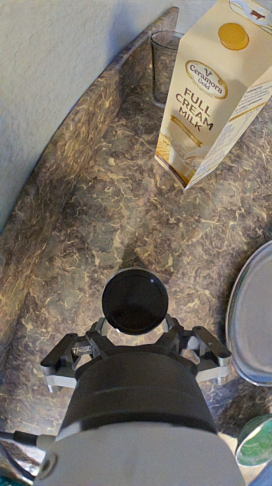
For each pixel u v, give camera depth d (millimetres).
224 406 276
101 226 305
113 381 80
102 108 264
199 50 109
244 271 292
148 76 340
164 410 61
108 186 312
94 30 156
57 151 216
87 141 276
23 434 71
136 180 313
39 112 173
